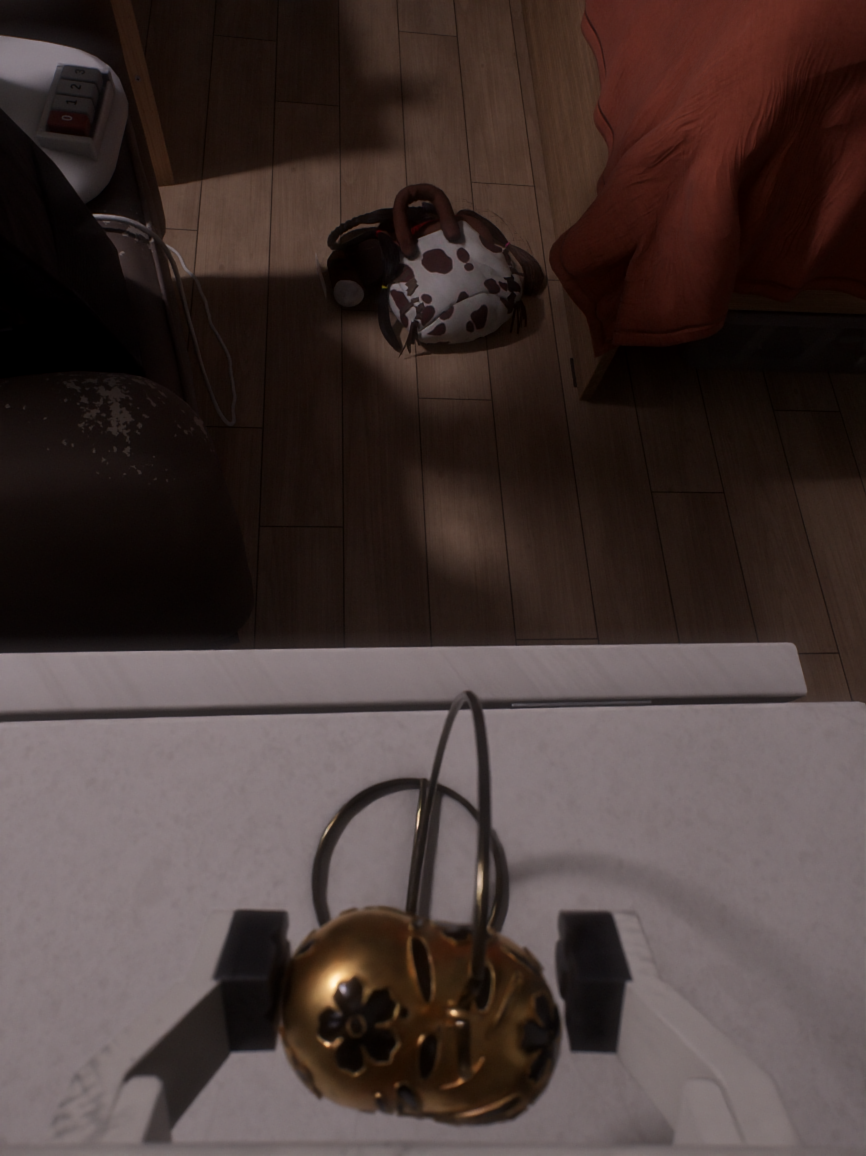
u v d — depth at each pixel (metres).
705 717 0.269
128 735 0.244
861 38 0.727
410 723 0.256
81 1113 0.104
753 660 0.317
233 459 1.122
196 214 1.297
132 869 0.229
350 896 0.233
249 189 1.334
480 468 1.165
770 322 1.139
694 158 0.805
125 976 0.218
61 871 0.227
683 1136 0.108
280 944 0.137
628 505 1.170
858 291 0.974
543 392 1.236
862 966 0.243
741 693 0.311
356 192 1.361
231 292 1.242
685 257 0.857
